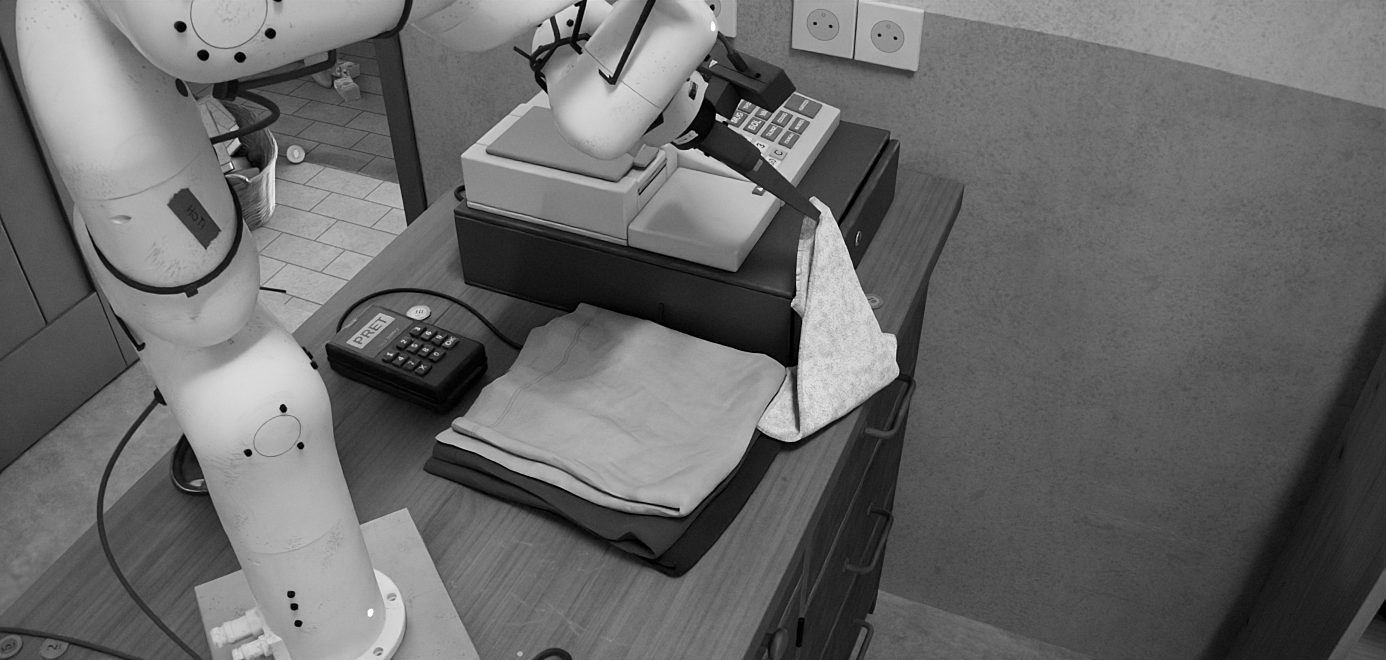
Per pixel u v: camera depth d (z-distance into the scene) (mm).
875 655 1943
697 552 965
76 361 2392
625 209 1136
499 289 1275
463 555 984
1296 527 1562
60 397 2376
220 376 679
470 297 1273
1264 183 1299
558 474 1011
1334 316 1360
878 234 1363
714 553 985
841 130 1352
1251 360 1450
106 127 550
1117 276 1464
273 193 3029
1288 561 1553
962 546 1895
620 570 971
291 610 809
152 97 565
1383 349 1348
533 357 1165
